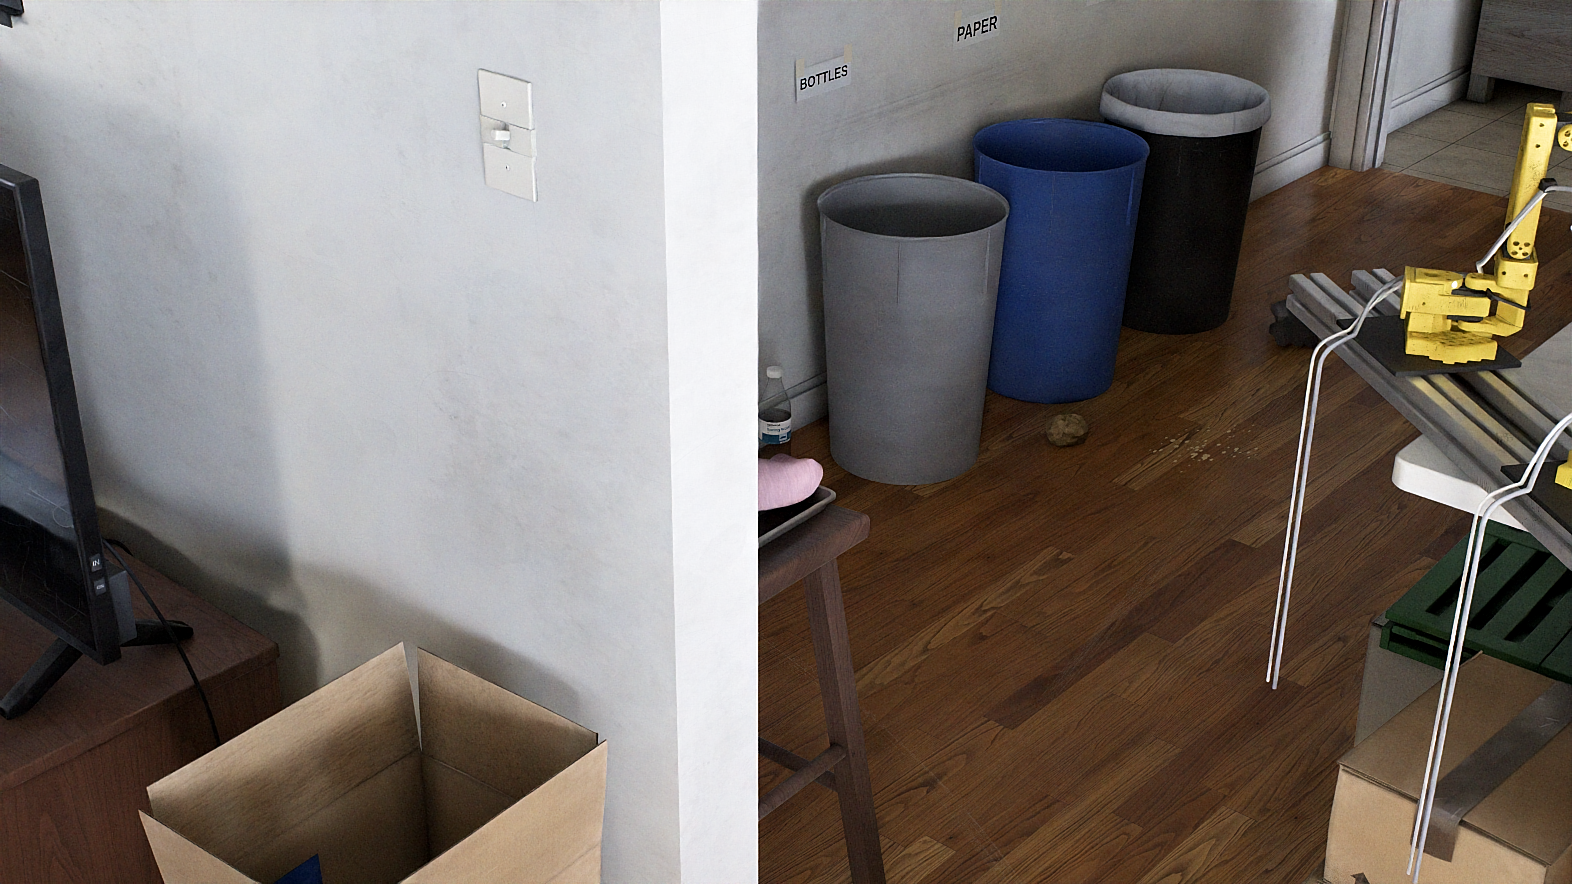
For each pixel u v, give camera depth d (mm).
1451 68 6005
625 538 1893
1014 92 4217
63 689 2226
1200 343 4370
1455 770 2118
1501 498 1674
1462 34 5990
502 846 1826
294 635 2410
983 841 2781
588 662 2006
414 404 2059
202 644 2312
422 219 1938
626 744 2010
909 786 2896
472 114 1829
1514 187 1915
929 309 3566
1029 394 4079
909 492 3727
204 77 2117
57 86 2341
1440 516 3652
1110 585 3420
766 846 2768
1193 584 3425
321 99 1984
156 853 1840
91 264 2436
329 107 1980
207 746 2293
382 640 2271
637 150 1693
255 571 2422
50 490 2086
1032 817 2831
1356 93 5361
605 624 1963
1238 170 4249
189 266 2276
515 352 1910
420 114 1882
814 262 3863
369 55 1905
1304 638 3268
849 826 2587
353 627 2306
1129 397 4114
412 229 1955
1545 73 5884
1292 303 2173
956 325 3602
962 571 3461
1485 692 2256
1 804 2099
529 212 1822
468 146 1849
